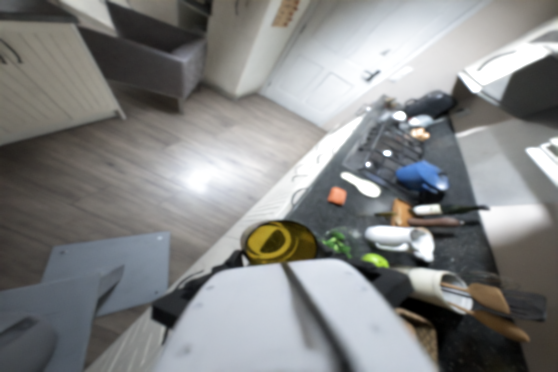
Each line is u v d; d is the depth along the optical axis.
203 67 1.656
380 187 0.867
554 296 0.429
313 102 2.309
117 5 1.264
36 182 1.040
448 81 1.583
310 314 0.061
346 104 2.140
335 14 1.500
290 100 2.418
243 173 1.623
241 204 1.439
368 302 0.078
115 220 1.074
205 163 1.536
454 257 0.624
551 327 0.397
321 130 2.569
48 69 0.874
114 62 1.188
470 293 0.399
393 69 1.659
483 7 1.177
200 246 1.160
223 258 0.718
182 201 1.282
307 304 0.068
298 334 0.061
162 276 0.997
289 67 2.035
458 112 1.516
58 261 0.885
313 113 2.455
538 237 0.536
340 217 0.661
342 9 1.457
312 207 0.640
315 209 0.640
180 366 0.055
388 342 0.057
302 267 0.120
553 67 0.808
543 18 1.129
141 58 1.154
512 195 0.681
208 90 2.136
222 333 0.066
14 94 0.868
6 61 0.755
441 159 1.132
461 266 0.589
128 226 1.081
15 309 0.342
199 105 1.927
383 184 0.882
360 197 0.769
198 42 1.377
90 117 1.333
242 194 1.494
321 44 1.727
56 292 0.372
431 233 0.755
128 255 0.995
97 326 0.821
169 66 1.205
